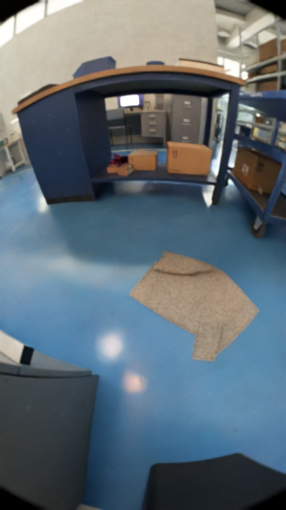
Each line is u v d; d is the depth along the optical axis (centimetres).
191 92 74.5
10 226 99.9
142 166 100.6
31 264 71.6
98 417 29.6
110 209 100.7
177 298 57.9
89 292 61.0
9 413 6.8
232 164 186.7
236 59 263.9
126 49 110.6
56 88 42.7
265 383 31.4
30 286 62.5
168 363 42.6
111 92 79.3
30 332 47.8
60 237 84.6
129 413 31.3
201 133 255.9
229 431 22.5
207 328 47.4
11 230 95.7
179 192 114.3
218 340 44.6
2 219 111.1
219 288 59.4
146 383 38.4
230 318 50.5
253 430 19.7
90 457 17.5
